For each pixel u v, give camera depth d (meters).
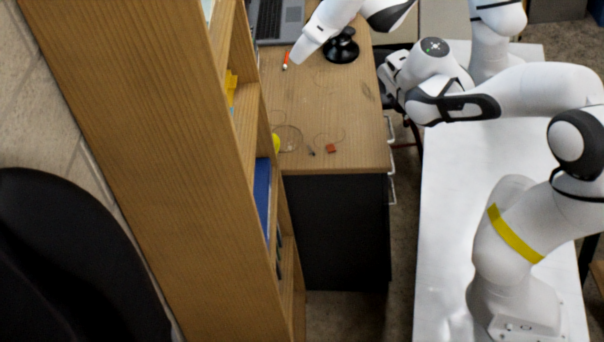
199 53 0.935
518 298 1.274
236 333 1.538
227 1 1.190
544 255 1.106
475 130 1.810
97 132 1.094
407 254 2.144
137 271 0.892
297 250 1.961
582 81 1.025
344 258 1.953
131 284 0.877
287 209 1.745
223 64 1.031
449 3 2.754
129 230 1.322
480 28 1.831
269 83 1.998
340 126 1.776
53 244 0.726
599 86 1.030
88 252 0.777
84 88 1.023
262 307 1.430
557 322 1.285
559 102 1.044
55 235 0.729
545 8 2.907
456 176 1.694
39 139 0.974
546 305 1.293
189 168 1.125
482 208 1.596
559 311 1.303
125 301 0.868
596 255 1.999
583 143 0.938
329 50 2.028
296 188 1.752
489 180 1.660
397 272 2.099
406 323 1.953
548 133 1.001
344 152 1.694
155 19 0.903
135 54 0.955
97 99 1.037
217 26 1.127
